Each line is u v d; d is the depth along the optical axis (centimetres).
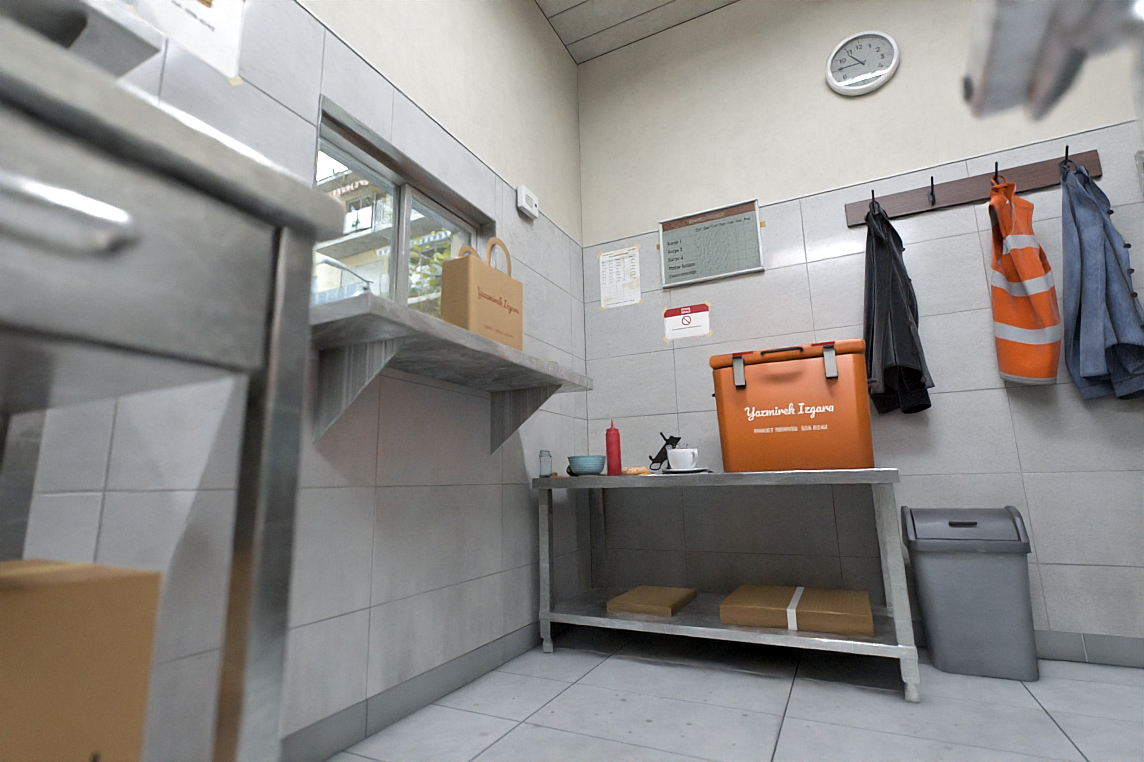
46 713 45.7
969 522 171.8
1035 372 182.6
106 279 41.0
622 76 291.7
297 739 116.8
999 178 205.1
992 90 39.7
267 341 52.9
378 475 145.2
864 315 207.9
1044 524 184.7
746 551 225.6
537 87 257.8
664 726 135.7
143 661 52.1
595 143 292.6
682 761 118.6
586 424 266.8
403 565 149.8
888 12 234.9
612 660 187.0
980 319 202.2
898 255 208.7
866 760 117.4
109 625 50.1
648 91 282.9
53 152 39.0
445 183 185.3
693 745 125.7
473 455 183.2
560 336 251.5
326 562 128.2
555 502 230.5
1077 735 126.5
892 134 226.3
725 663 181.4
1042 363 181.1
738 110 258.7
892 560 153.7
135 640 51.7
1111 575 175.3
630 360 262.9
